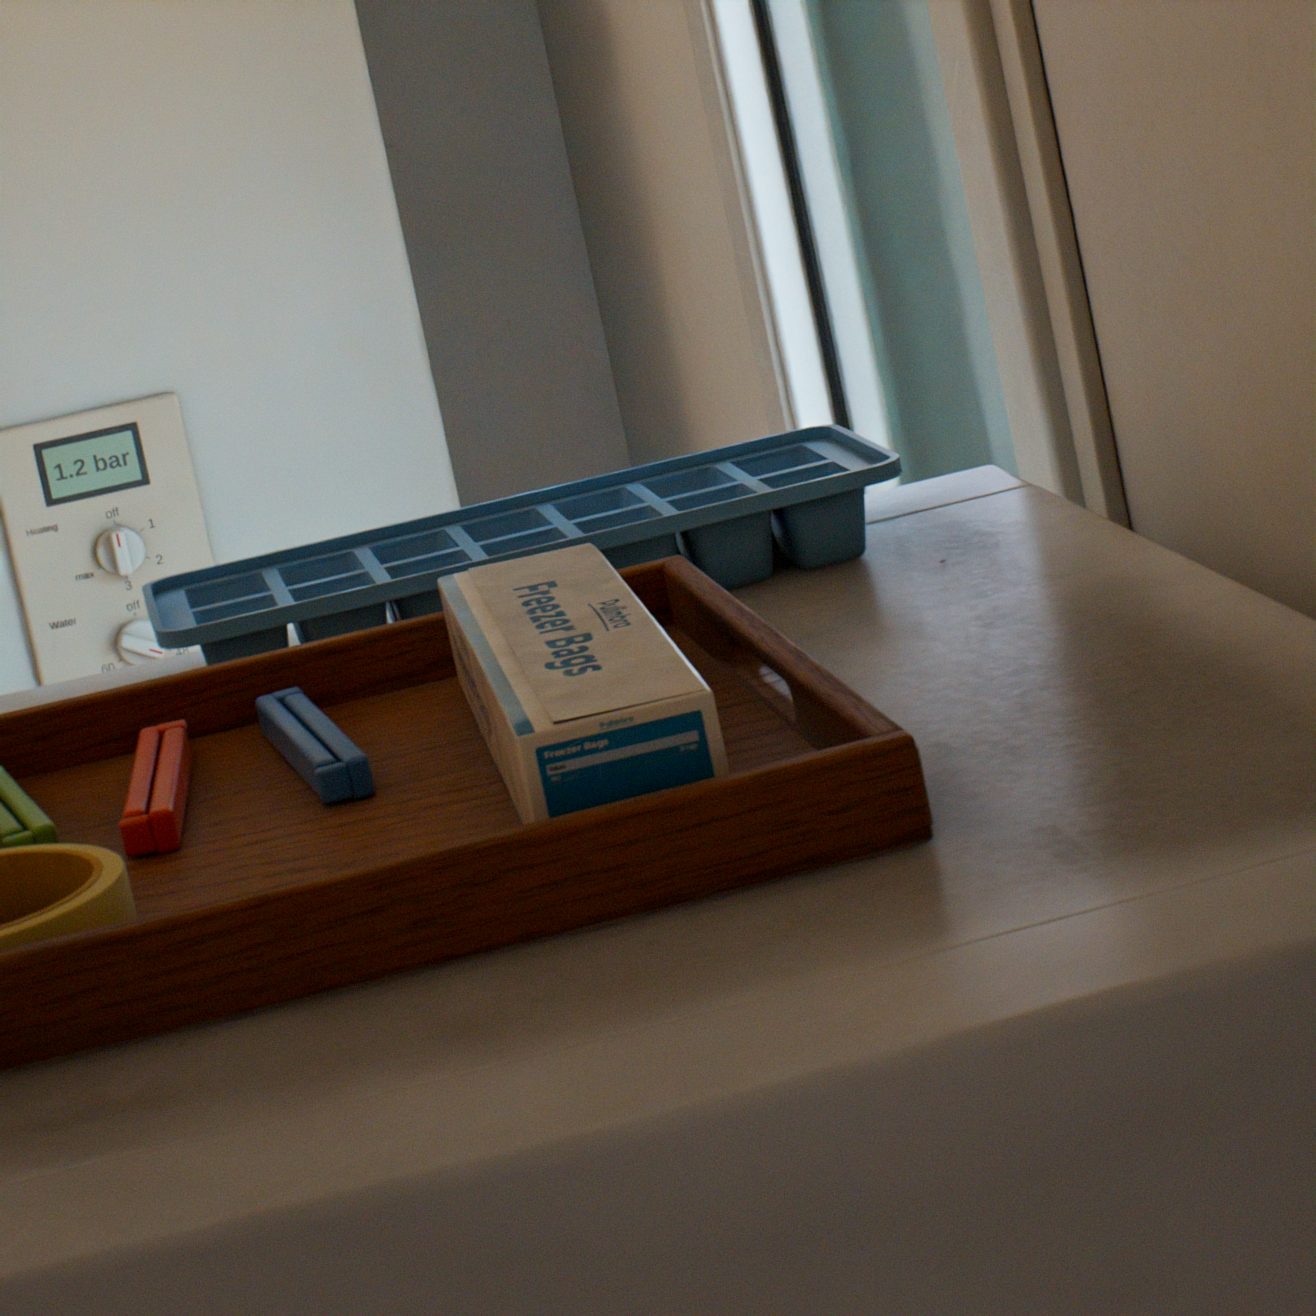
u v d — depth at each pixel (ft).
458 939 2.710
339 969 2.694
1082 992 2.359
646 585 3.656
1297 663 3.095
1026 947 2.478
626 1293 2.292
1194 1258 2.362
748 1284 2.306
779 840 2.756
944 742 3.081
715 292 6.830
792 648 3.154
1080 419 4.331
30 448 7.016
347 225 7.134
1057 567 3.678
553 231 8.407
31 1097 2.586
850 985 2.475
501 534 4.108
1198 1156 2.358
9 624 7.051
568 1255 2.283
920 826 2.778
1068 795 2.839
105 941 2.658
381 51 8.314
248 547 7.129
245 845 3.104
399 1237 2.263
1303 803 2.682
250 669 3.581
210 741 3.544
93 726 3.553
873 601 3.698
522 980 2.644
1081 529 3.840
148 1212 2.290
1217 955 2.375
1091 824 2.746
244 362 7.110
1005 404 4.547
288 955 2.686
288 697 3.490
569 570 3.416
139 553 7.036
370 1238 2.259
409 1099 2.418
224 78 7.076
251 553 7.131
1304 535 3.675
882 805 2.771
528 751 2.796
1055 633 3.394
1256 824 2.655
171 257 7.074
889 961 2.515
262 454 7.125
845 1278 2.318
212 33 7.067
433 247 8.358
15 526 7.018
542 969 2.662
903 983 2.455
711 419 7.190
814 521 3.889
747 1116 2.300
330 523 7.157
